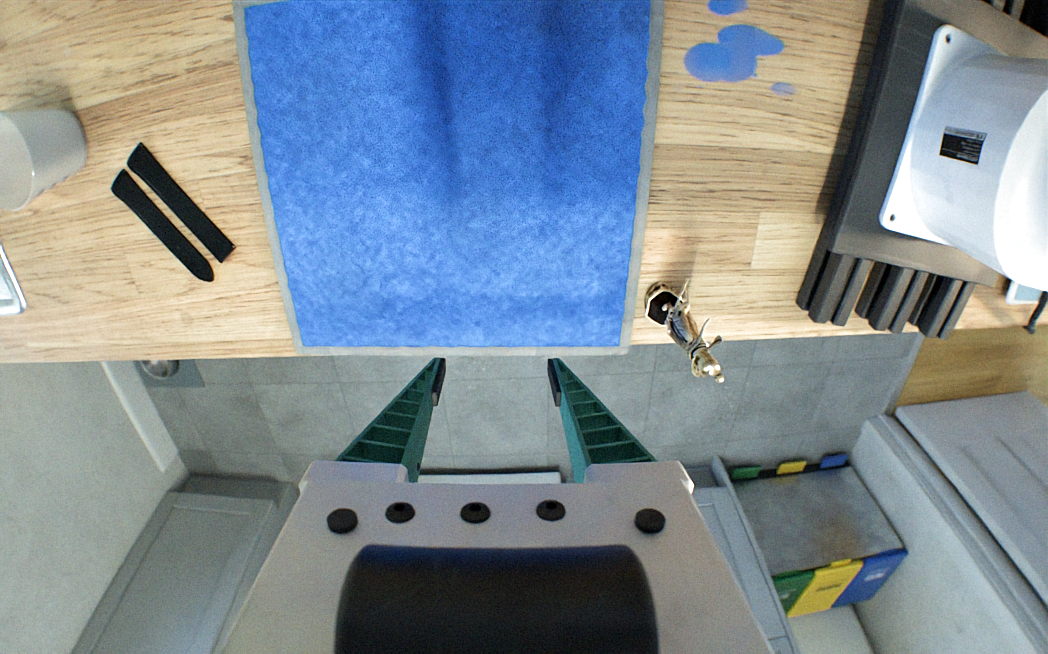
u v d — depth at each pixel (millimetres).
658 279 315
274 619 64
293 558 77
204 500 1569
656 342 341
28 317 328
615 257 305
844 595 1401
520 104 256
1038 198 157
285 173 274
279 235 295
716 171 276
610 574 61
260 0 219
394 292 318
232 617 1220
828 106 251
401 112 258
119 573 1257
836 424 1613
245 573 1338
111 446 1335
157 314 328
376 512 91
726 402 1542
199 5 219
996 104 162
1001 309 324
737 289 319
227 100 250
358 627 54
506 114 259
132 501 1401
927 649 1131
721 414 1569
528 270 310
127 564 1292
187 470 1748
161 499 1561
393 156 271
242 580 1313
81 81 234
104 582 1196
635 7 226
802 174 275
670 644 62
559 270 310
